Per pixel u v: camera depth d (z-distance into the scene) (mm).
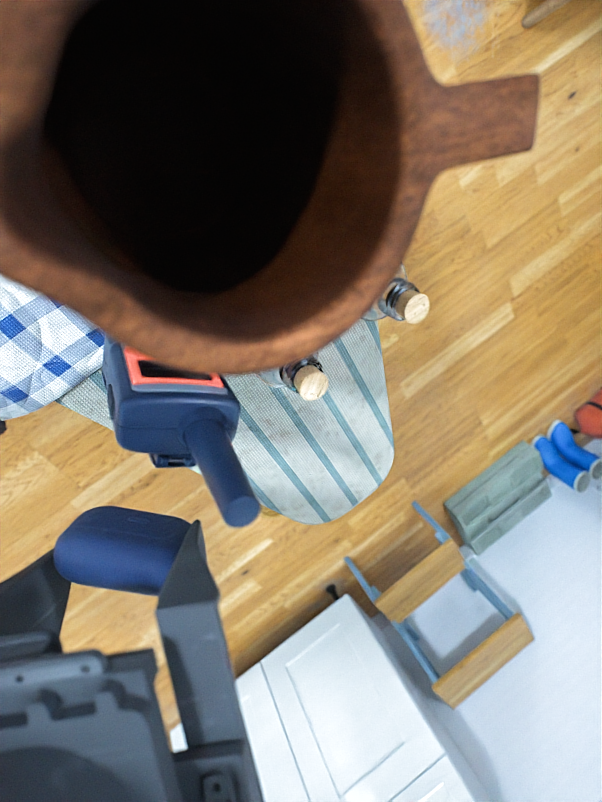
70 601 1383
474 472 1863
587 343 1819
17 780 129
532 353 1721
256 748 1455
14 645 154
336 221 169
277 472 375
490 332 1599
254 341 132
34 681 142
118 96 230
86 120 229
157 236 261
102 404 300
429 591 1658
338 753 1343
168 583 175
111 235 240
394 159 136
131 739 139
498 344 1636
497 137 140
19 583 197
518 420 1841
